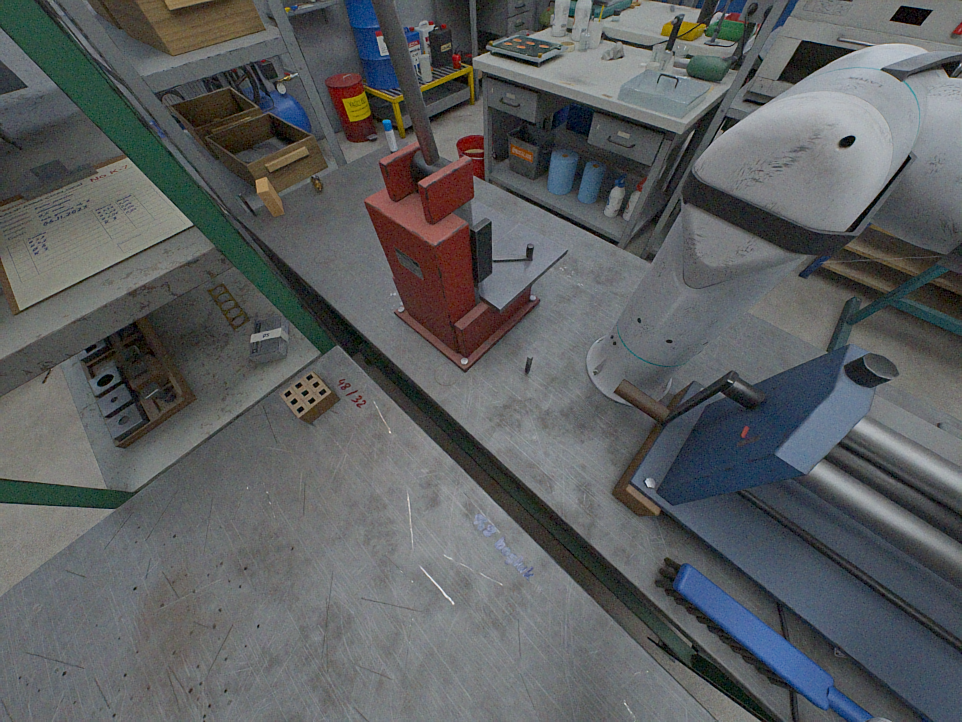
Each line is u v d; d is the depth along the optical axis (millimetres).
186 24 663
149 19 623
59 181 467
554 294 668
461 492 467
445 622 388
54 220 427
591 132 1459
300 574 417
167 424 564
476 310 512
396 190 389
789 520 343
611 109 1309
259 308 705
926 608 329
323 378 573
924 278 1283
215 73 687
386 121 911
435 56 2830
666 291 347
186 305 715
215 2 677
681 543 427
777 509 382
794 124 192
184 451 538
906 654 311
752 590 398
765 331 607
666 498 386
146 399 574
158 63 652
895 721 334
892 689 299
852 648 314
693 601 347
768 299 1733
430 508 456
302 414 499
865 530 368
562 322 629
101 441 550
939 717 287
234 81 1991
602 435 507
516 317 623
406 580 412
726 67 1299
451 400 545
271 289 479
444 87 3207
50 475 1313
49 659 376
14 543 1181
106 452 539
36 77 1632
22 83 3546
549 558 421
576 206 1889
